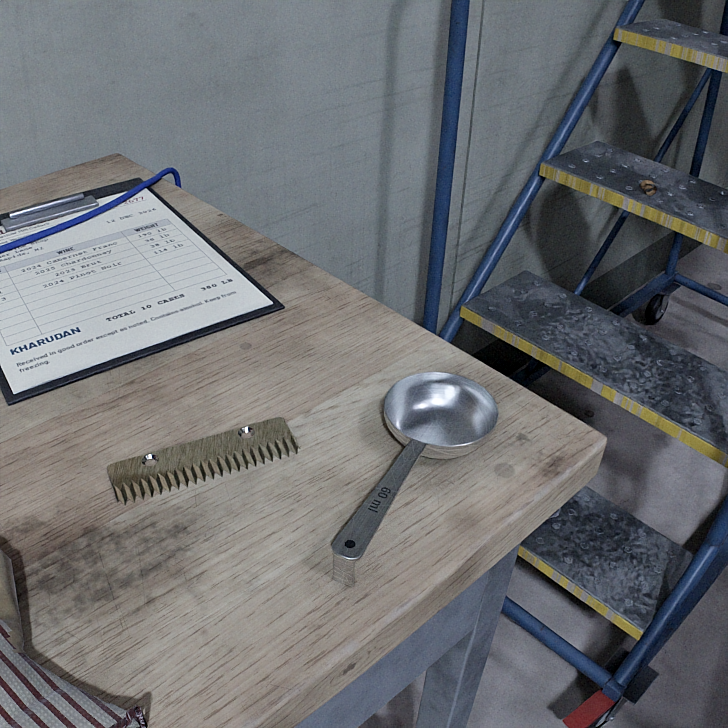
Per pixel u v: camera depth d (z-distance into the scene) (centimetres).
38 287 63.1
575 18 147.4
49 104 83.2
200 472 46.6
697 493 167.8
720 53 120.9
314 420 51.1
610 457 177.3
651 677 115.6
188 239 70.3
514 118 149.0
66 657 35.8
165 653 36.4
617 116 178.7
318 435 49.9
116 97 88.9
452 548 42.5
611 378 122.2
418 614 41.0
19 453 47.4
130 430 49.7
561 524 127.2
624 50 166.8
